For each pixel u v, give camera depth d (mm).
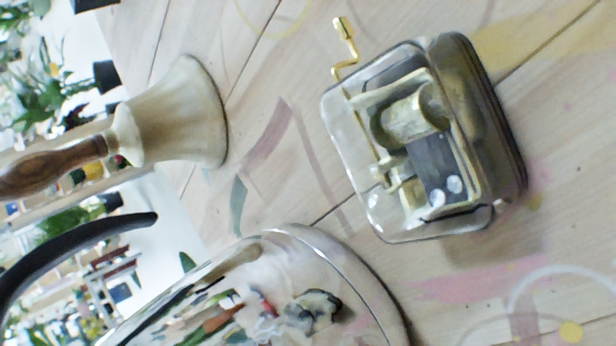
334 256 207
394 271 199
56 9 4436
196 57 269
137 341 169
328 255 207
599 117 104
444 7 131
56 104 2614
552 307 137
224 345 167
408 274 192
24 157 216
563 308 134
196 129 266
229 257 212
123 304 9045
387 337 191
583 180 115
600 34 95
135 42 348
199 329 172
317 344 176
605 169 108
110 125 2822
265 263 201
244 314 178
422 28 141
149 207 3485
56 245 191
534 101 120
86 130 2722
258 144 248
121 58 393
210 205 337
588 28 97
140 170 2872
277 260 202
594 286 121
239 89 243
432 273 180
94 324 4195
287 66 204
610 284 116
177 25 275
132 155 259
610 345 120
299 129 214
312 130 207
